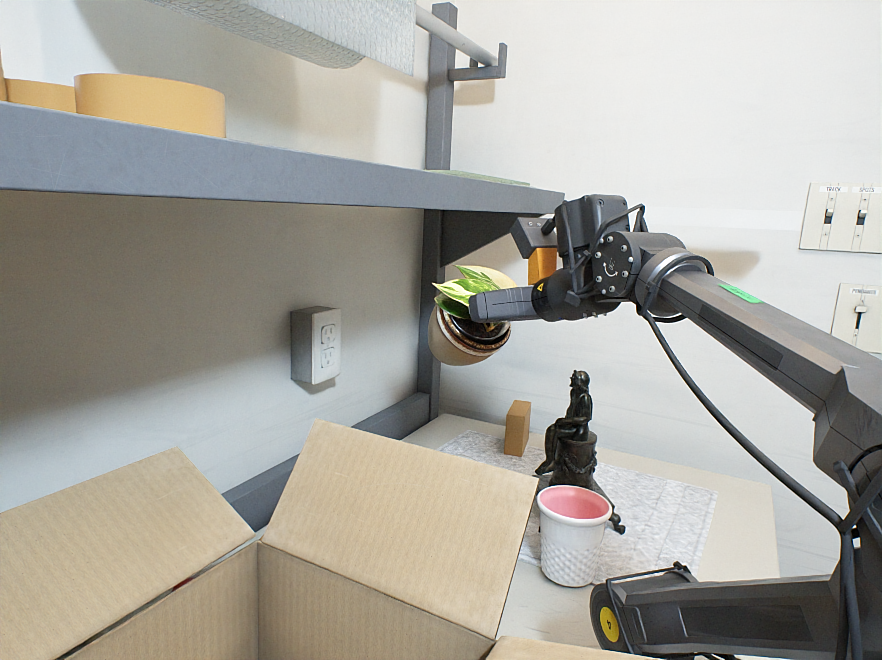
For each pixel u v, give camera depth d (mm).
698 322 420
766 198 1079
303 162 458
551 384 1320
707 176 1116
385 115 1106
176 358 758
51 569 401
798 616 347
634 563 809
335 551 470
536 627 682
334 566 464
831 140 1023
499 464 1100
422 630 427
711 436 1183
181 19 704
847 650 321
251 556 498
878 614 294
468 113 1312
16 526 413
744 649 388
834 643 327
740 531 914
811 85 1024
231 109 785
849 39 992
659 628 447
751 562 834
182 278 750
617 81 1162
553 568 751
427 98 1235
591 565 745
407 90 1162
